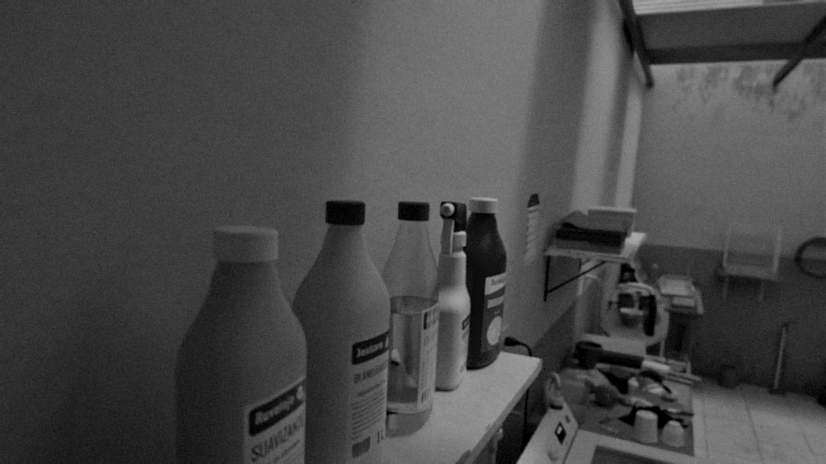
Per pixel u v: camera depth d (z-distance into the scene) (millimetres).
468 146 1067
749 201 4498
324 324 491
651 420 1709
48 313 375
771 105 4359
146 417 458
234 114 509
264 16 530
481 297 841
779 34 3159
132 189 423
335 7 631
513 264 1468
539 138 1573
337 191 676
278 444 401
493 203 853
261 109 541
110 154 403
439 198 966
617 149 3398
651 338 2814
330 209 508
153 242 445
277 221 581
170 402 479
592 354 2316
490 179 1212
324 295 493
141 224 433
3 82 336
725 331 4683
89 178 391
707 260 4681
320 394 502
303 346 426
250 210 542
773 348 4544
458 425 672
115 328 423
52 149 366
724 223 4594
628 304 3179
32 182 357
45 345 376
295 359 413
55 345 382
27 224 357
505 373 855
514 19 1241
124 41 404
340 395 499
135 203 426
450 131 978
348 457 512
